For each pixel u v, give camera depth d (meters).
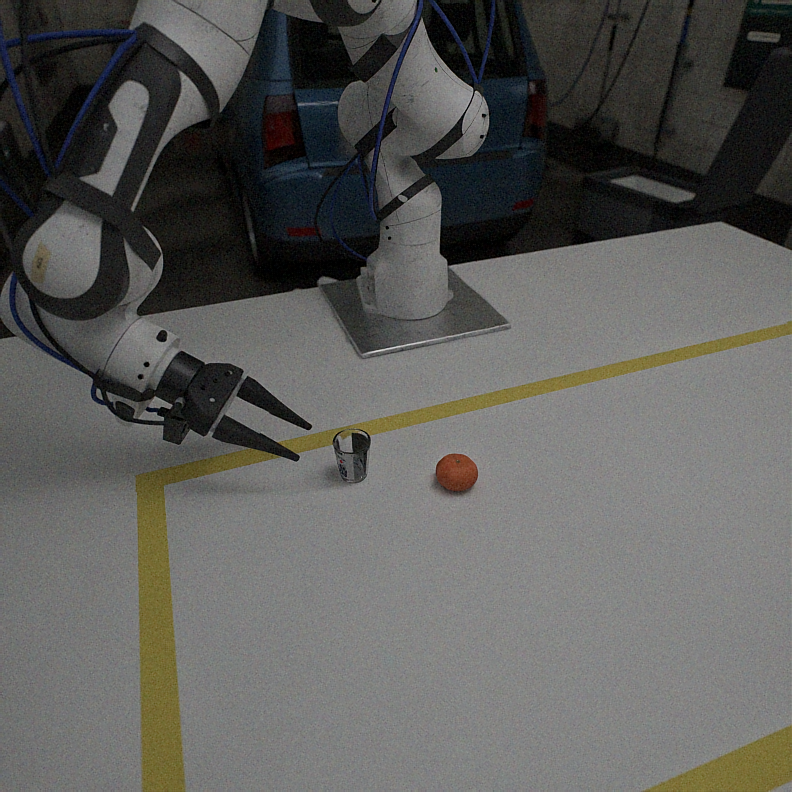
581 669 0.531
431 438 0.800
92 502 0.705
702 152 3.726
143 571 0.622
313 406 0.861
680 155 3.898
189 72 0.525
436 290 1.057
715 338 1.017
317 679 0.525
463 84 0.839
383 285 1.041
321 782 0.457
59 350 0.601
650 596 0.593
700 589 0.600
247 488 0.723
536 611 0.580
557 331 1.040
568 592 0.598
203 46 0.533
